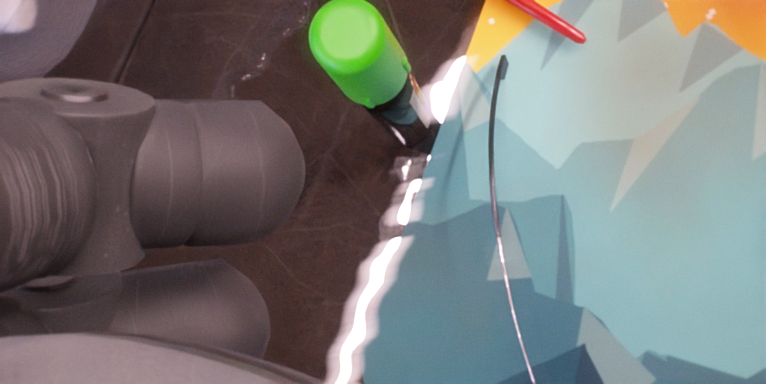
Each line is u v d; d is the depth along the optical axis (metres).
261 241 0.440
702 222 0.420
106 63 0.452
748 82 0.423
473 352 0.425
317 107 0.442
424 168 0.436
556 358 0.422
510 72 0.432
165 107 0.130
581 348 0.421
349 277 0.436
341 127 0.441
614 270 0.422
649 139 0.425
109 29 0.453
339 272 0.436
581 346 0.421
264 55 0.446
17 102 0.120
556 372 0.421
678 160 0.423
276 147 0.132
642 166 0.424
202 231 0.131
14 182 0.112
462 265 0.428
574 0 0.432
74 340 0.057
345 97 0.442
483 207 0.429
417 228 0.431
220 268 0.146
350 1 0.300
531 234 0.426
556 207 0.426
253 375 0.053
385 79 0.320
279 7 0.447
